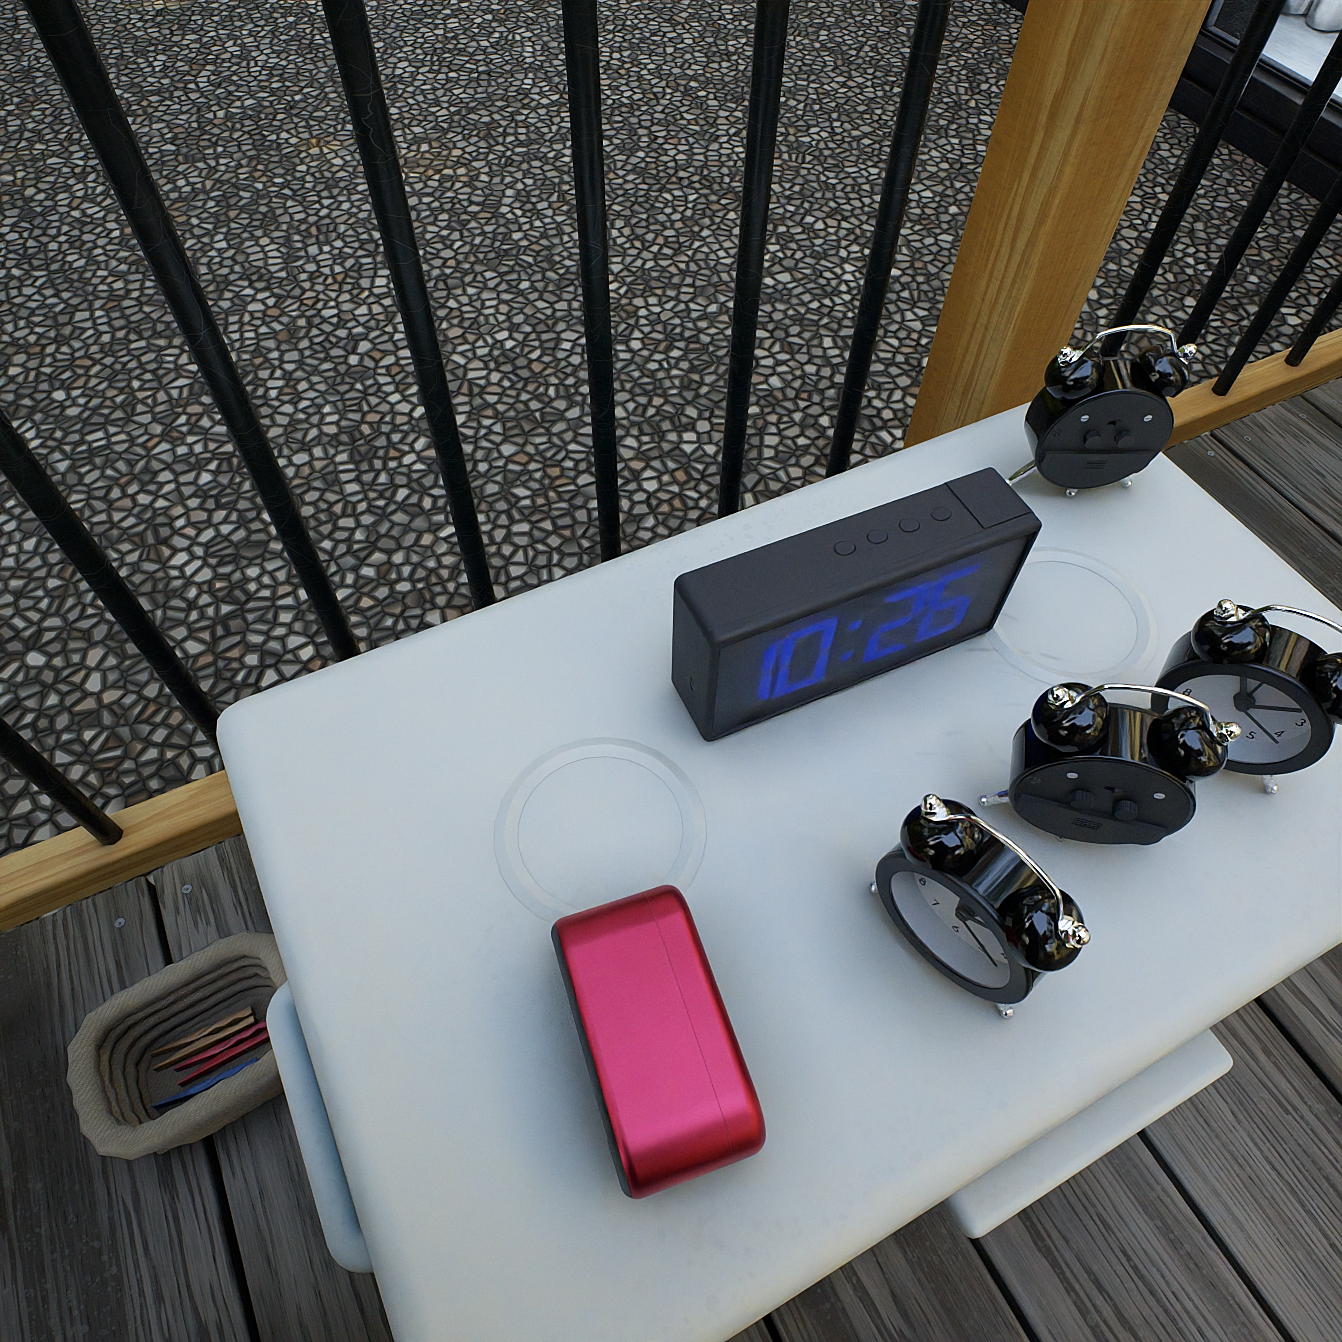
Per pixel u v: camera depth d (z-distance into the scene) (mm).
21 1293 623
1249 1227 658
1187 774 349
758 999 377
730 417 645
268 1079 635
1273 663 375
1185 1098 397
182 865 789
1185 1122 695
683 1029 332
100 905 768
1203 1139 689
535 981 380
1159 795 361
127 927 759
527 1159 344
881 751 441
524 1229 332
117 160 366
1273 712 404
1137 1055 373
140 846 670
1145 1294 635
